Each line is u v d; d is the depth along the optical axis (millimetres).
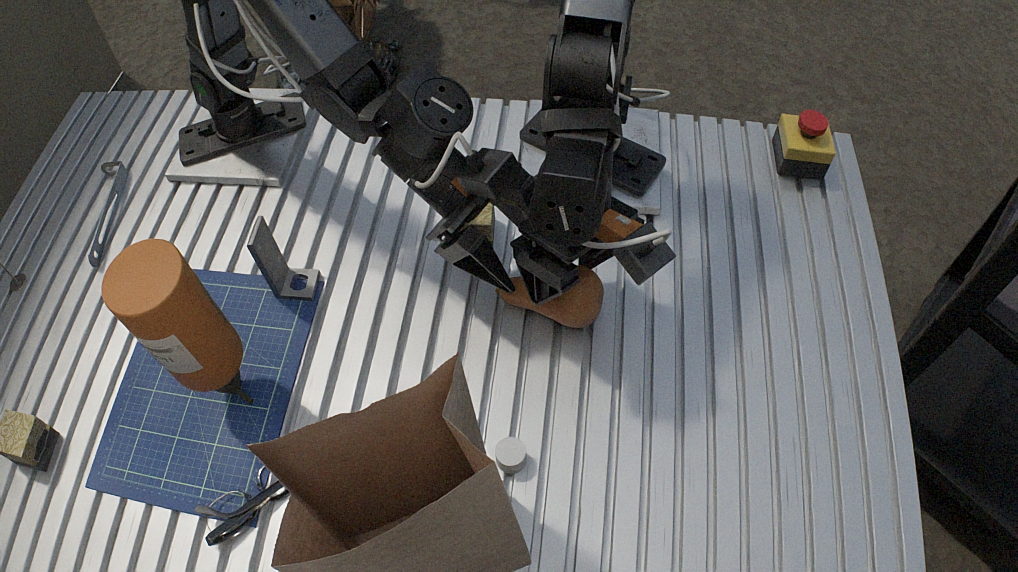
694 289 791
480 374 736
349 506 558
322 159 927
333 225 851
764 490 657
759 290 803
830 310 772
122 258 539
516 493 663
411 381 732
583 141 553
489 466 394
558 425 702
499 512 462
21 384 727
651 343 764
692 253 819
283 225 852
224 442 689
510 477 684
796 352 754
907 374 1275
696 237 832
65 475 665
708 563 631
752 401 712
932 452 1390
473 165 604
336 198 875
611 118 572
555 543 635
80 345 759
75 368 750
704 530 638
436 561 477
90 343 759
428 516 394
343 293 795
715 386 723
